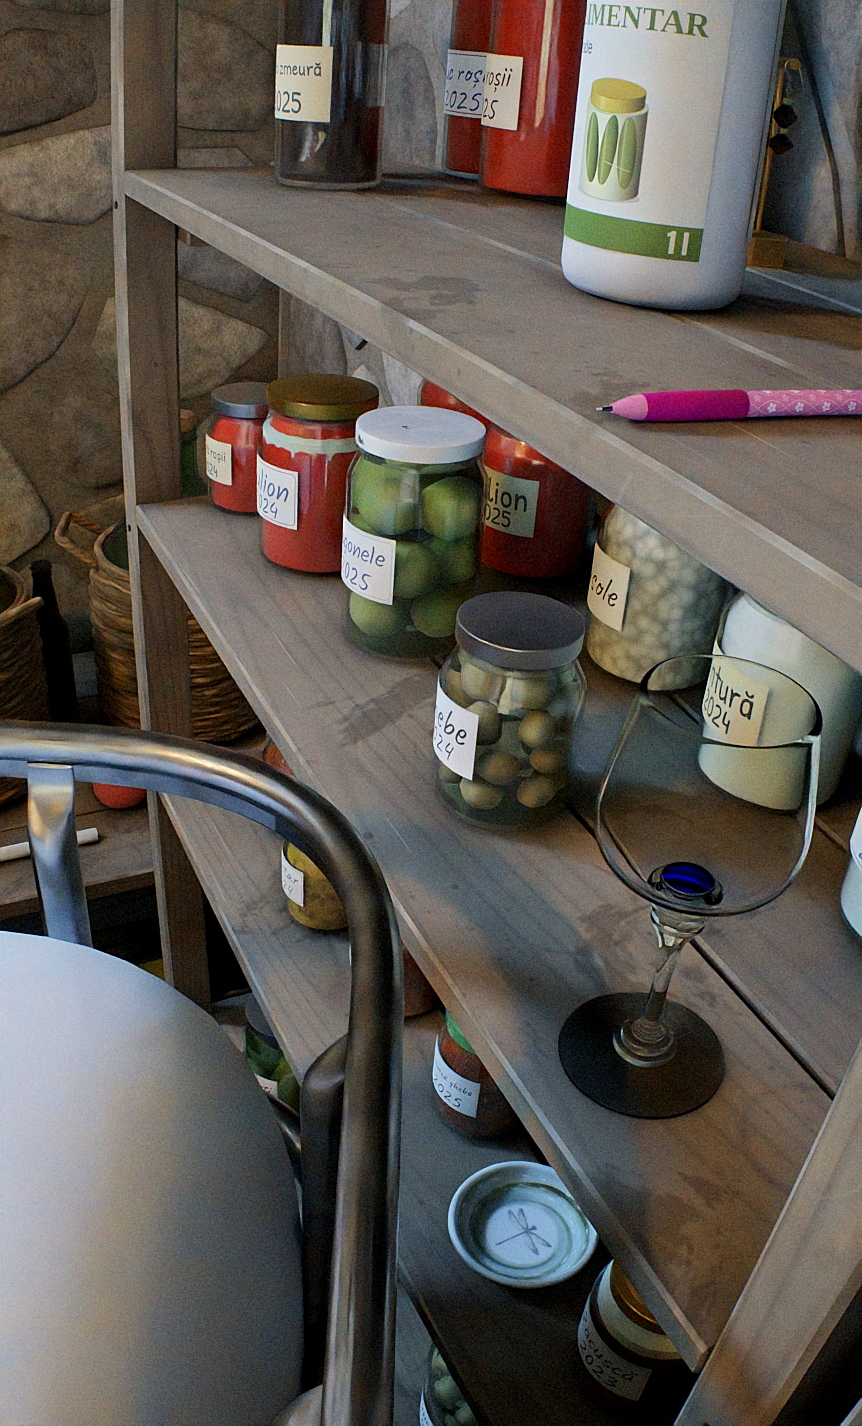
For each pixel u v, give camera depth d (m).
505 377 0.387
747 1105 0.484
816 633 0.277
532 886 0.598
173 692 1.095
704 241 0.471
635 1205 0.439
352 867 0.465
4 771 0.541
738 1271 0.415
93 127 1.421
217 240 0.641
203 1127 0.439
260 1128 0.480
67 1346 0.336
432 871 0.602
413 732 0.710
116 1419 0.328
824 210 0.720
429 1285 0.695
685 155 0.448
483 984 0.537
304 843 0.508
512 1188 0.749
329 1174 0.452
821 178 0.715
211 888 0.995
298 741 0.693
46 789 0.543
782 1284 0.332
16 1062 0.415
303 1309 0.529
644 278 0.480
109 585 1.501
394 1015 0.402
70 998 0.456
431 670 0.773
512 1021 0.519
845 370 0.438
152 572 1.020
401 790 0.659
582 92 0.465
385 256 0.554
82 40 1.352
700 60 0.426
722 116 0.441
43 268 1.494
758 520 0.292
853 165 0.695
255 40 1.444
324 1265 0.491
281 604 0.838
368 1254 0.319
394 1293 0.316
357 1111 0.364
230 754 0.523
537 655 0.574
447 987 0.540
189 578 0.864
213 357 1.669
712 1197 0.443
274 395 0.815
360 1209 0.332
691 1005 0.533
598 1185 0.446
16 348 1.534
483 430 0.726
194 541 0.919
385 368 1.392
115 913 1.471
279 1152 0.495
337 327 1.517
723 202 0.464
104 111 1.416
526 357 0.407
